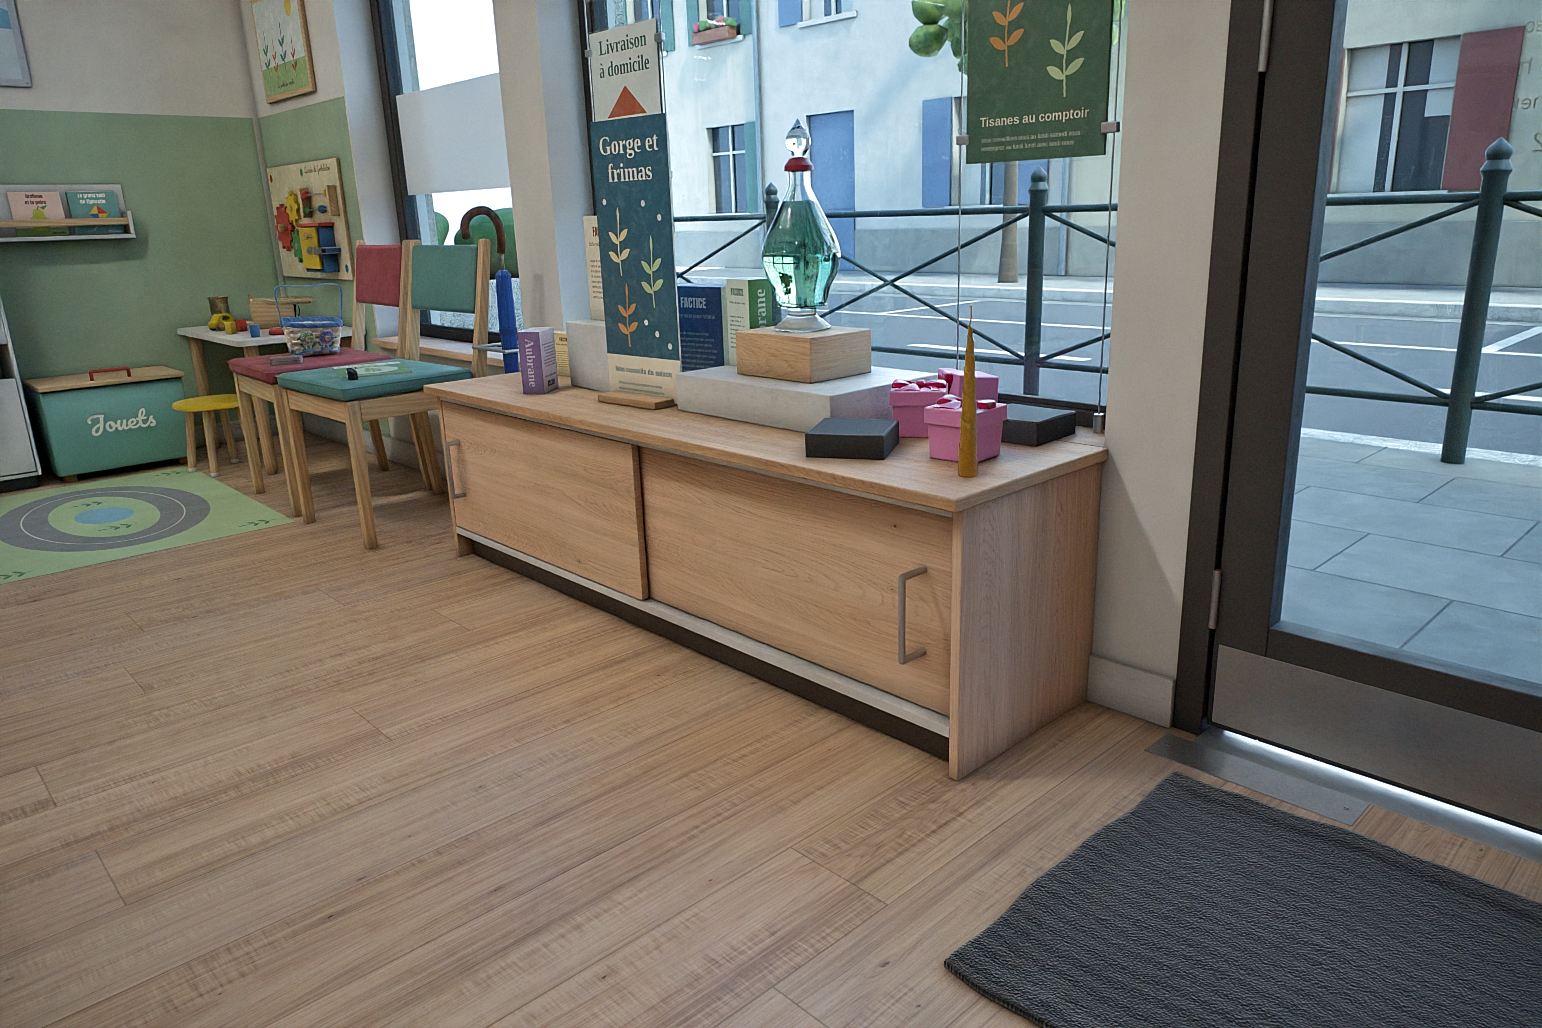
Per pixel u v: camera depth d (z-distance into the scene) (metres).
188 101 4.114
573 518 2.338
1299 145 1.458
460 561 2.784
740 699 1.942
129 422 3.879
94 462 3.825
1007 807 1.567
